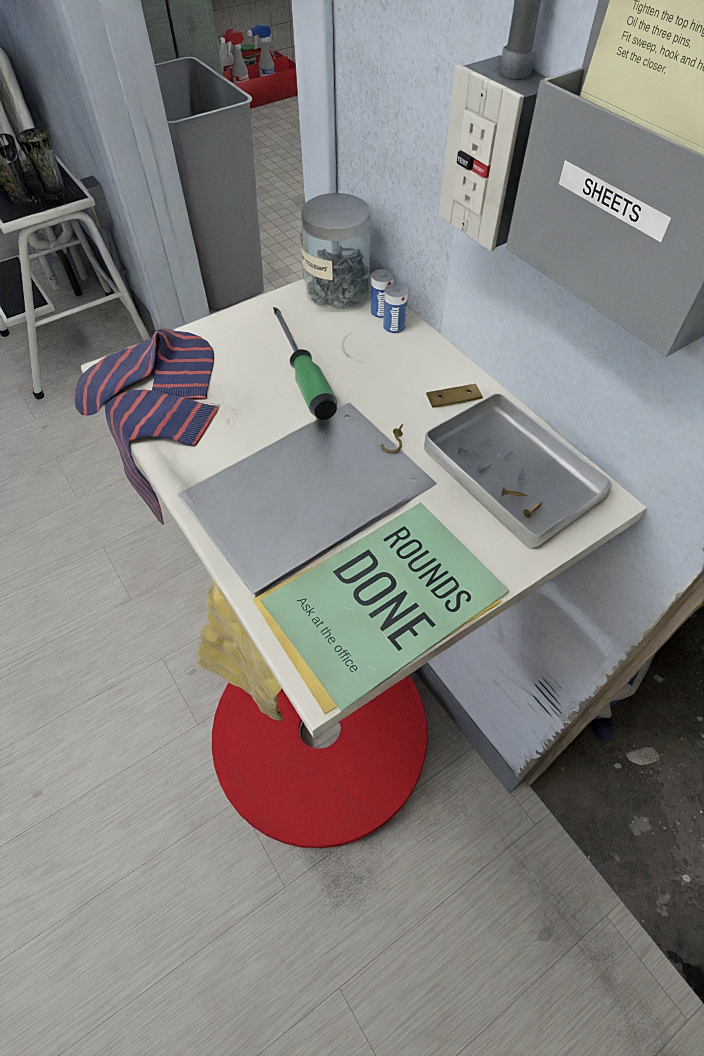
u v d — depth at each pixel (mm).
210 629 660
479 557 542
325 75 653
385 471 596
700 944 1092
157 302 1829
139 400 643
